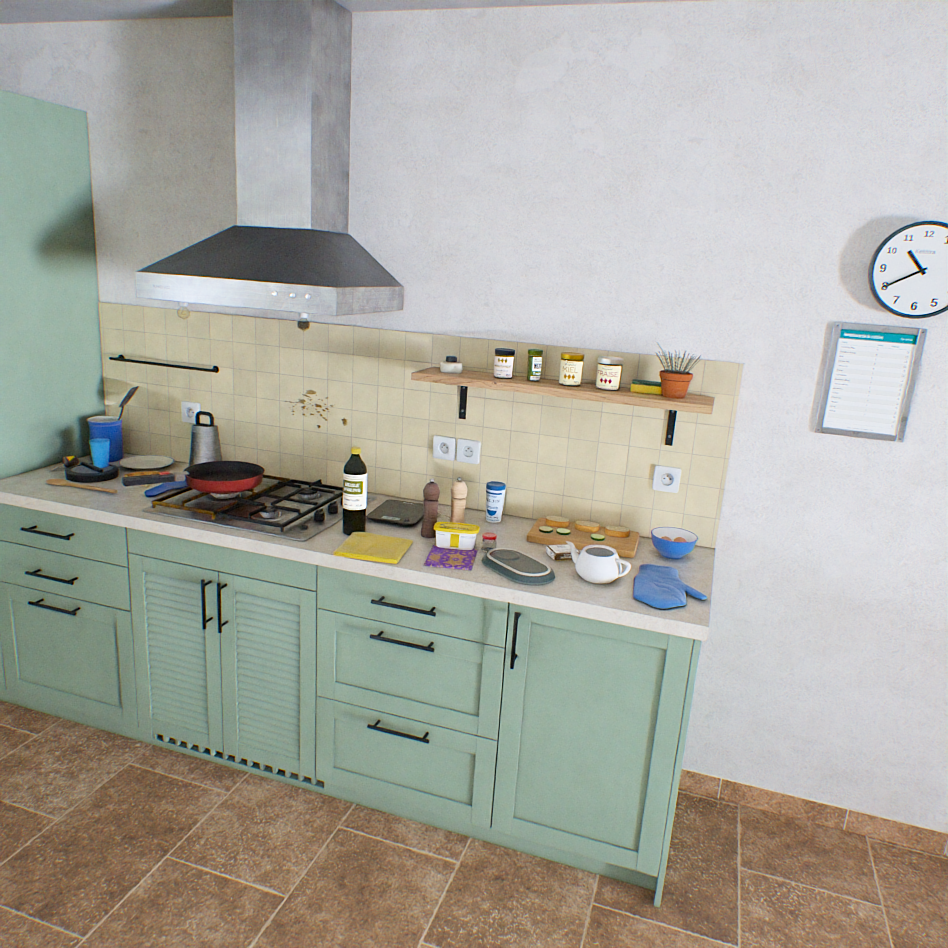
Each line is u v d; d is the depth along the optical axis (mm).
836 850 2474
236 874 2222
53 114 2706
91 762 2656
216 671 2516
